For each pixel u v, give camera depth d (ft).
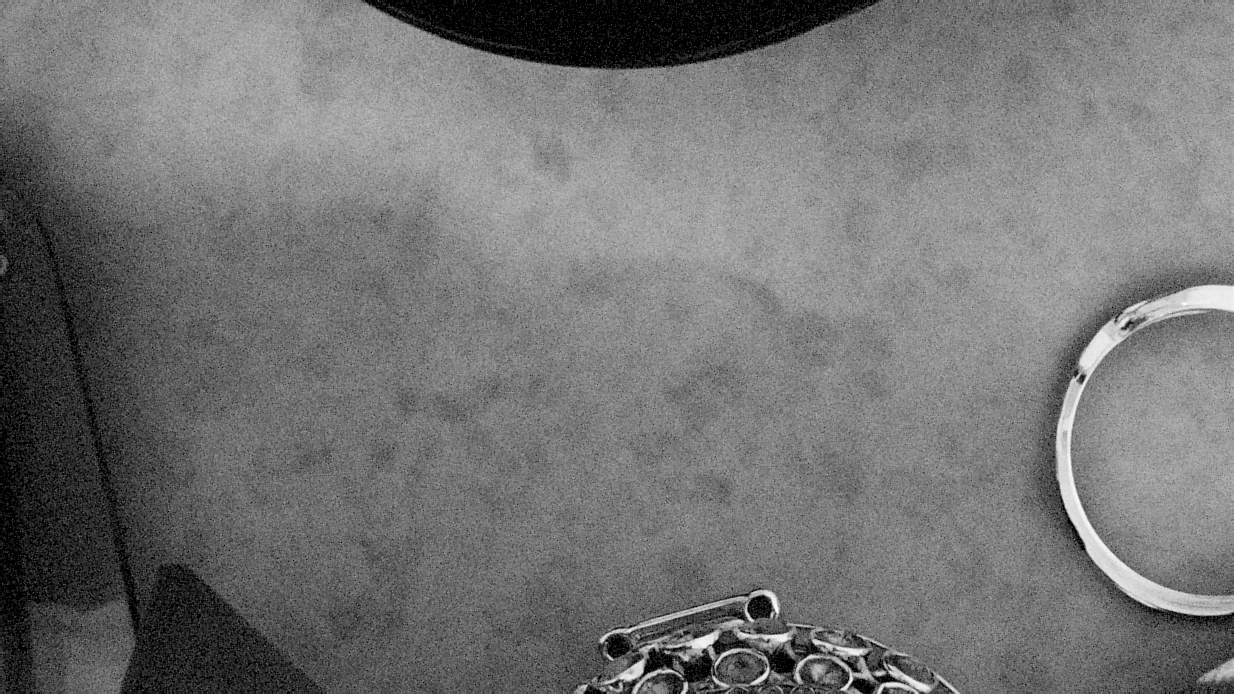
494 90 0.516
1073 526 0.497
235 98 0.517
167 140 0.515
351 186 0.514
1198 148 0.514
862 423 0.507
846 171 0.514
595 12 0.476
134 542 0.504
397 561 0.503
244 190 0.514
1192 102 0.516
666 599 0.502
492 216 0.513
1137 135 0.515
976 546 0.503
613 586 0.502
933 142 0.515
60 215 0.513
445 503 0.505
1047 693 0.499
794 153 0.514
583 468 0.506
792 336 0.509
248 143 0.515
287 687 0.392
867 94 0.516
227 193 0.514
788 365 0.508
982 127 0.515
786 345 0.509
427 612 0.502
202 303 0.511
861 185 0.513
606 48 0.480
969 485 0.505
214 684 0.395
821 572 0.503
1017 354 0.508
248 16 0.519
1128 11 0.518
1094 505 0.504
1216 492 0.504
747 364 0.508
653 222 0.512
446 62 0.517
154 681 0.397
